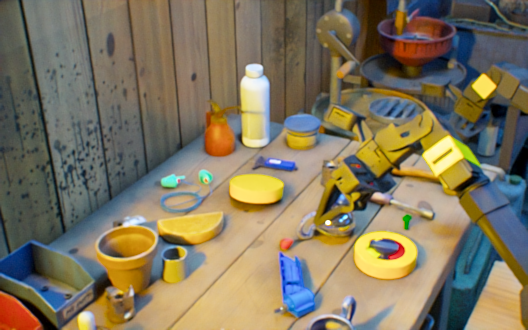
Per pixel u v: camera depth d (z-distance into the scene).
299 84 2.434
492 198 0.898
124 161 1.675
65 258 1.342
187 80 1.827
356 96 2.337
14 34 1.306
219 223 1.510
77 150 1.520
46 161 1.450
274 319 1.286
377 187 0.971
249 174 1.741
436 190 1.662
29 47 1.346
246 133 1.846
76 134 1.508
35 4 1.332
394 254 1.401
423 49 2.343
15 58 1.320
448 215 1.570
